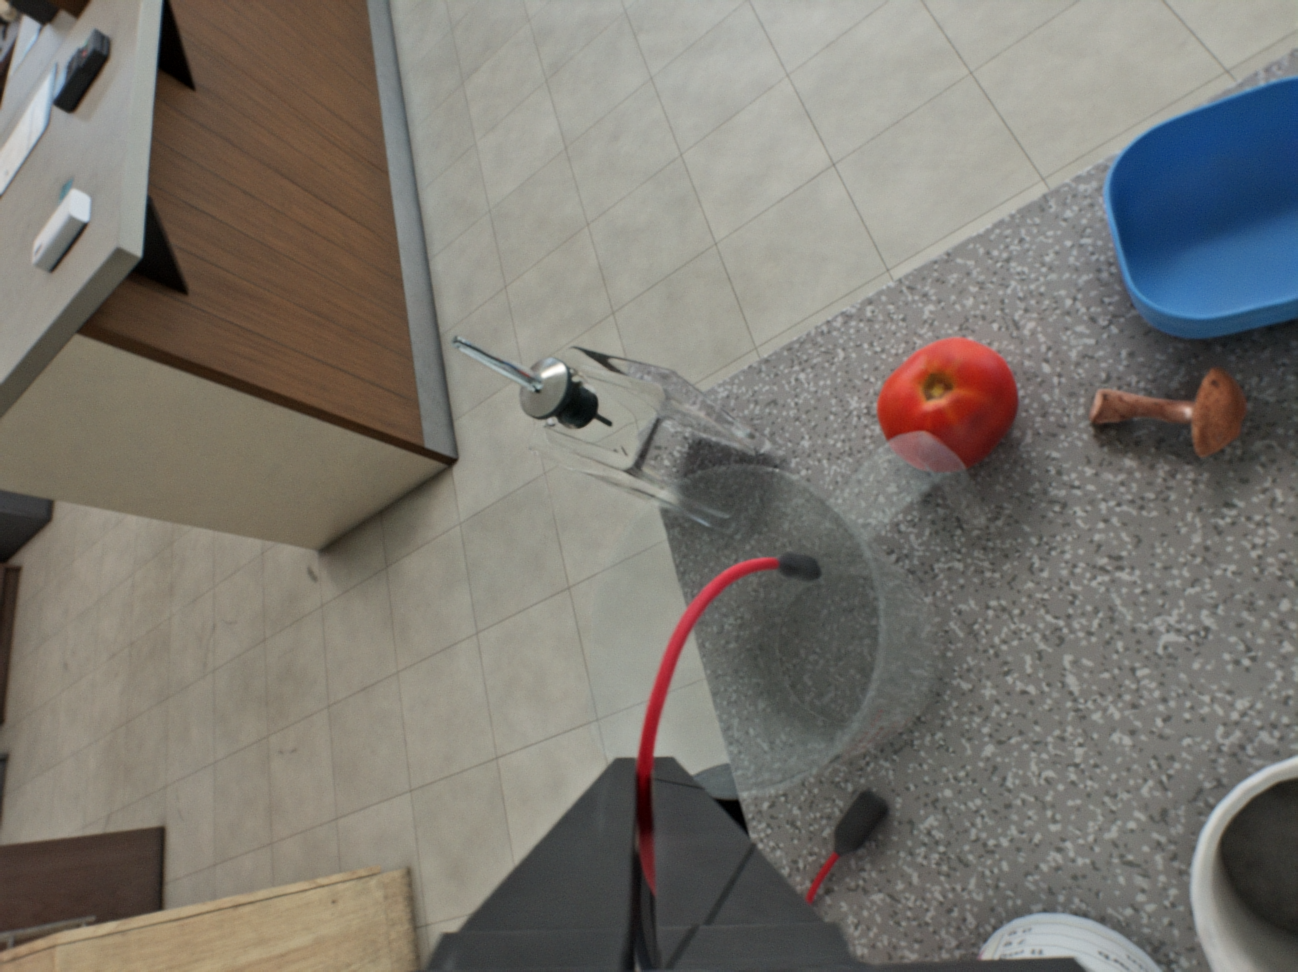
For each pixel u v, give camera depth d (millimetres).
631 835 129
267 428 1633
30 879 2016
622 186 1865
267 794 2092
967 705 342
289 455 1747
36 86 1763
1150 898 289
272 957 1396
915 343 396
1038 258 371
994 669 339
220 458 1686
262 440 1667
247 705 2248
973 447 327
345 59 2360
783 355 440
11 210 1589
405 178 2355
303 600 2211
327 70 2239
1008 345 369
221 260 1558
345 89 2281
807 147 1578
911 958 330
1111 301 347
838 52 1591
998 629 342
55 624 3214
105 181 1245
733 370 1550
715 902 107
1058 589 332
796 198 1563
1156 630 308
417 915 1680
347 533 2165
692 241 1694
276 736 2131
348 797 1900
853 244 1462
